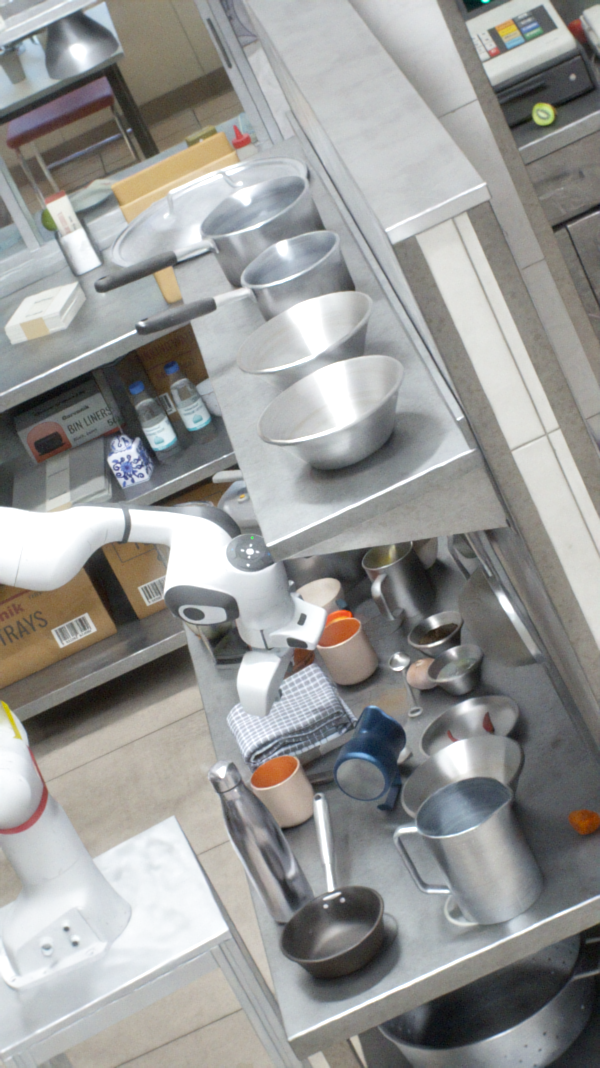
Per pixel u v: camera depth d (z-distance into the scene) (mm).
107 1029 5258
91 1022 4002
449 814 3579
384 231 3046
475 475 3267
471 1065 3727
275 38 3890
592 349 4515
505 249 3074
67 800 6109
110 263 6306
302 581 4502
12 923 4112
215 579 3811
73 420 6413
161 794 5955
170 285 5879
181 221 4319
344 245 3997
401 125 3325
